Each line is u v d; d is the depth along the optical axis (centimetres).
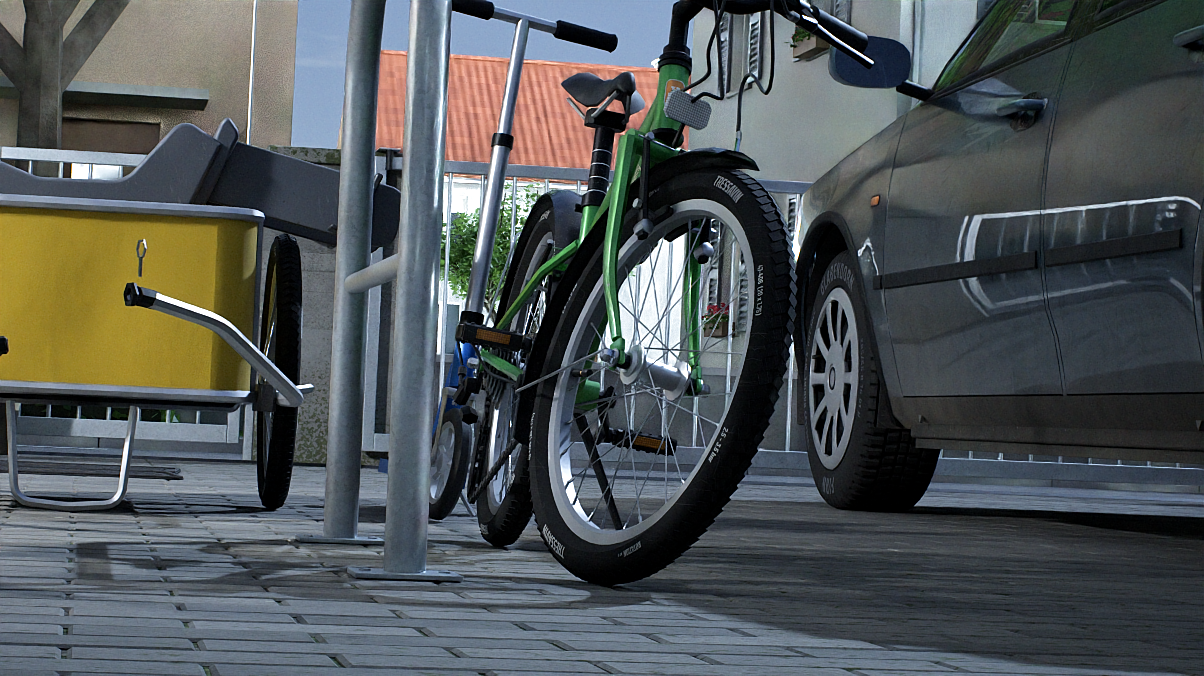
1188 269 463.0
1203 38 457.6
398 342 315.6
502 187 499.5
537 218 419.7
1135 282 486.9
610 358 320.2
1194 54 467.0
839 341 679.9
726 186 319.0
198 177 476.2
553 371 341.6
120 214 459.4
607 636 243.1
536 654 220.7
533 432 339.8
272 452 493.9
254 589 284.3
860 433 658.1
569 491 332.0
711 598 303.0
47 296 456.7
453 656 215.5
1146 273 481.4
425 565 316.1
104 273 459.1
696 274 334.7
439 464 489.3
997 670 224.8
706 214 323.9
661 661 219.3
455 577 312.4
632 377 321.1
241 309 464.4
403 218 316.1
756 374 302.1
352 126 394.6
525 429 344.6
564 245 386.8
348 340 393.5
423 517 315.2
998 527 594.0
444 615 259.3
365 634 234.1
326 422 934.4
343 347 393.6
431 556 367.5
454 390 491.2
